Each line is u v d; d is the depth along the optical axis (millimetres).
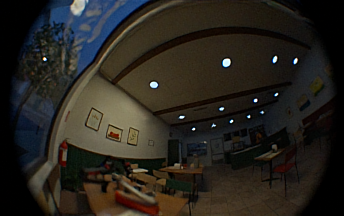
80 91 777
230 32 653
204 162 4873
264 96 2003
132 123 2221
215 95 2317
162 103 2761
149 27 796
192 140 6161
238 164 2263
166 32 907
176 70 1627
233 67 1367
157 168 2625
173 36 976
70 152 424
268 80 1286
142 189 579
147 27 790
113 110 1690
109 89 1632
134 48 1108
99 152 1052
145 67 1529
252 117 4062
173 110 2925
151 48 1162
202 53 1232
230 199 608
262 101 2329
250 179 942
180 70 1625
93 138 1029
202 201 858
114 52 1070
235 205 374
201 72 1637
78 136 709
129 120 2138
